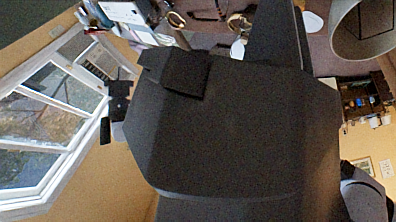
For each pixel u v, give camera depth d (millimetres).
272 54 61
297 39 67
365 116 1530
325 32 368
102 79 651
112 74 774
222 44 1682
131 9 312
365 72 2139
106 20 399
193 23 365
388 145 1233
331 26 207
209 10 334
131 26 423
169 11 329
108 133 165
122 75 956
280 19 72
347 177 105
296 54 58
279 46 62
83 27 582
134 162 614
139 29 427
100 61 674
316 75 2108
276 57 59
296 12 100
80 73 499
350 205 58
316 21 341
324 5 317
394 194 633
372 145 1310
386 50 237
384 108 1495
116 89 265
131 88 992
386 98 1660
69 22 466
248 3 318
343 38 282
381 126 1536
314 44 1623
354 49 268
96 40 685
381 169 952
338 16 191
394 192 653
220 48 1581
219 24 361
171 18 359
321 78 2077
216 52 1520
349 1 181
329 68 1977
